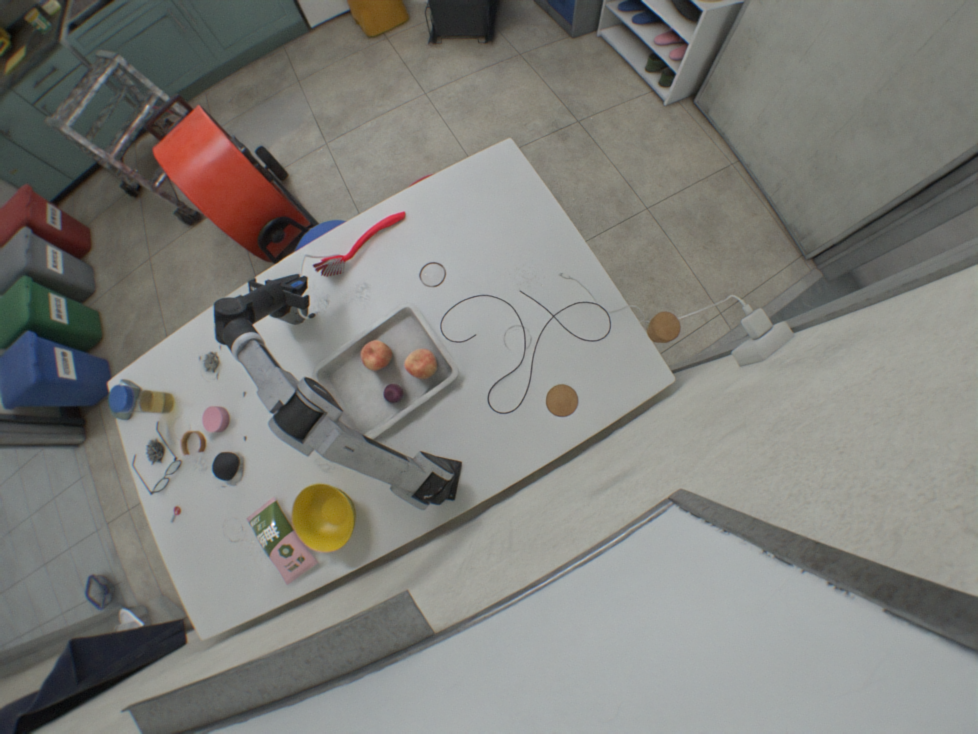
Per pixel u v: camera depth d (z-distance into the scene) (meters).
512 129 1.926
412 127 1.926
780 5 1.219
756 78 1.532
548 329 0.931
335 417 0.561
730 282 1.754
